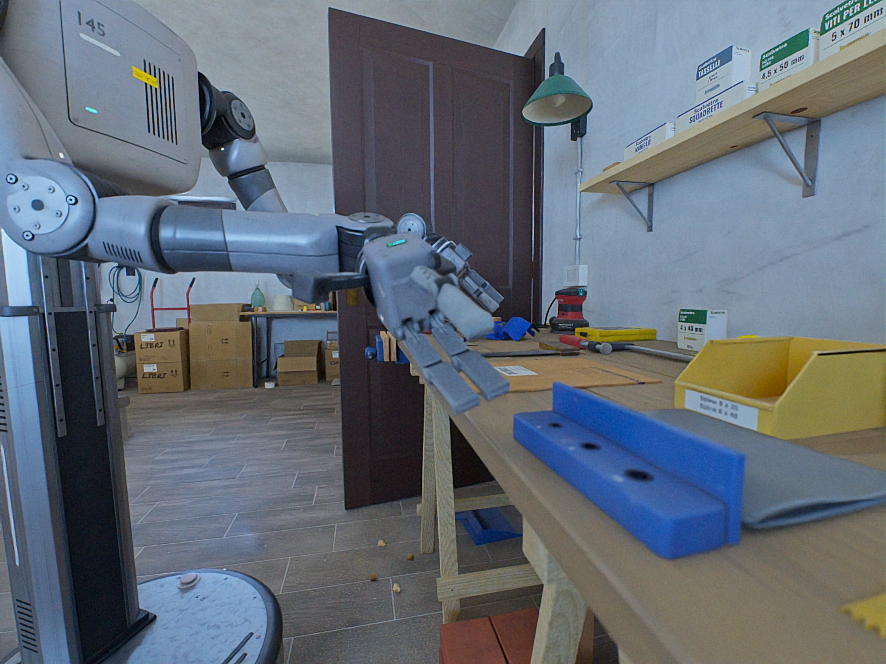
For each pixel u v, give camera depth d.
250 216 0.402
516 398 0.471
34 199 0.361
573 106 1.113
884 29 0.486
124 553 0.742
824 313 0.702
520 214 1.845
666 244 1.073
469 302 0.250
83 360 0.672
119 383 3.858
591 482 0.231
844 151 0.666
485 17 2.107
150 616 0.789
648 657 0.148
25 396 0.603
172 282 4.242
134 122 0.565
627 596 0.161
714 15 0.901
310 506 1.699
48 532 0.629
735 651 0.134
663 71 1.061
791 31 0.739
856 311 0.654
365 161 1.565
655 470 0.226
